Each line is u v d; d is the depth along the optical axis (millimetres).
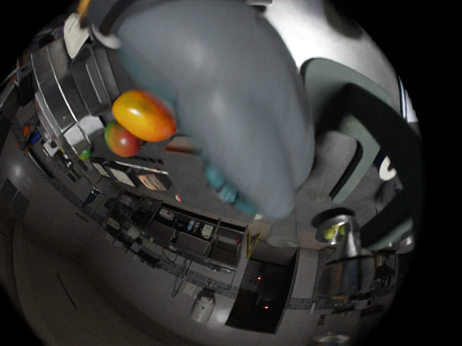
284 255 3269
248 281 4588
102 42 69
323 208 259
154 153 367
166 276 2621
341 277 56
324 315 1170
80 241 3112
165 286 2466
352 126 95
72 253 2758
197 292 2324
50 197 2114
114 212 3846
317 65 72
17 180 1042
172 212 3013
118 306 2086
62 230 2488
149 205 3238
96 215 3737
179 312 2047
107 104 263
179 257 2892
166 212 3016
